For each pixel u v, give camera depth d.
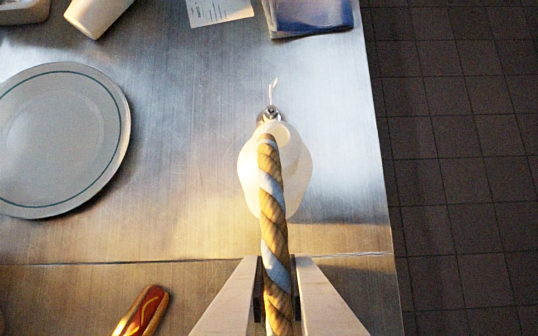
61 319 0.499
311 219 0.549
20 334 0.491
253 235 0.540
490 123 1.591
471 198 1.480
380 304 0.511
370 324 0.502
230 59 0.638
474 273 1.383
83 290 0.511
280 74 0.630
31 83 0.603
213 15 0.668
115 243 0.533
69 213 0.547
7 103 0.592
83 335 0.492
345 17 0.648
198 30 0.657
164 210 0.550
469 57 1.701
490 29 1.756
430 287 1.365
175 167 0.573
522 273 1.385
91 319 0.499
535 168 1.525
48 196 0.543
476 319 1.330
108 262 0.525
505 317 1.333
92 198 0.555
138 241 0.535
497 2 1.811
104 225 0.542
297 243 0.537
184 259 0.528
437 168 1.520
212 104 0.609
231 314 0.098
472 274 1.382
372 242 0.539
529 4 1.811
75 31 0.654
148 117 0.600
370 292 0.516
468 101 1.625
